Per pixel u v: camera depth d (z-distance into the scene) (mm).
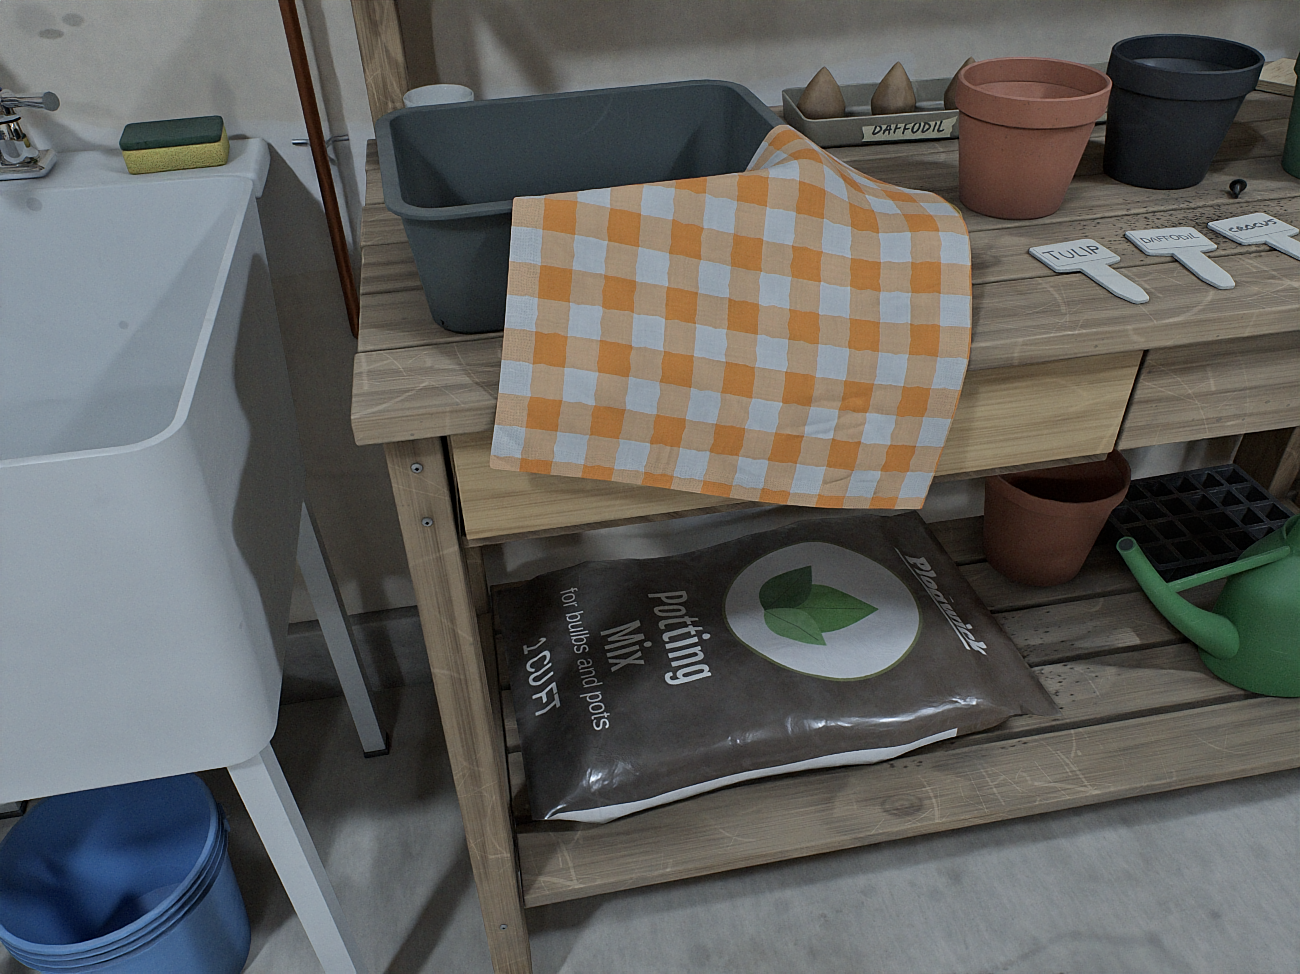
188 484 710
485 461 756
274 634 937
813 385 738
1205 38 971
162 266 1079
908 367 747
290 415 1132
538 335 709
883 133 1066
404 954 1295
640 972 1270
